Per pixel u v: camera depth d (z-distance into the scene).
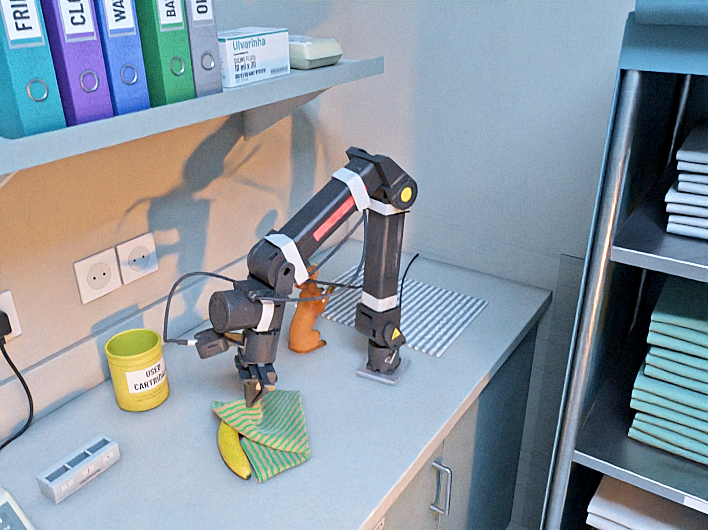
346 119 1.689
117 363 1.084
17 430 1.082
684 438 0.973
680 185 0.857
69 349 1.136
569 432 0.976
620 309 1.245
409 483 1.089
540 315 1.482
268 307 0.952
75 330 1.153
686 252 0.825
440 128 1.542
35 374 1.085
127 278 1.212
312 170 1.641
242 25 1.315
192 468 1.004
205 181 1.333
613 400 1.117
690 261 0.801
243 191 1.440
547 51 1.333
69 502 0.943
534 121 1.404
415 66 1.518
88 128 0.731
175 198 1.276
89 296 1.149
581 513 1.342
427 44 1.479
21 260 1.033
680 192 0.869
